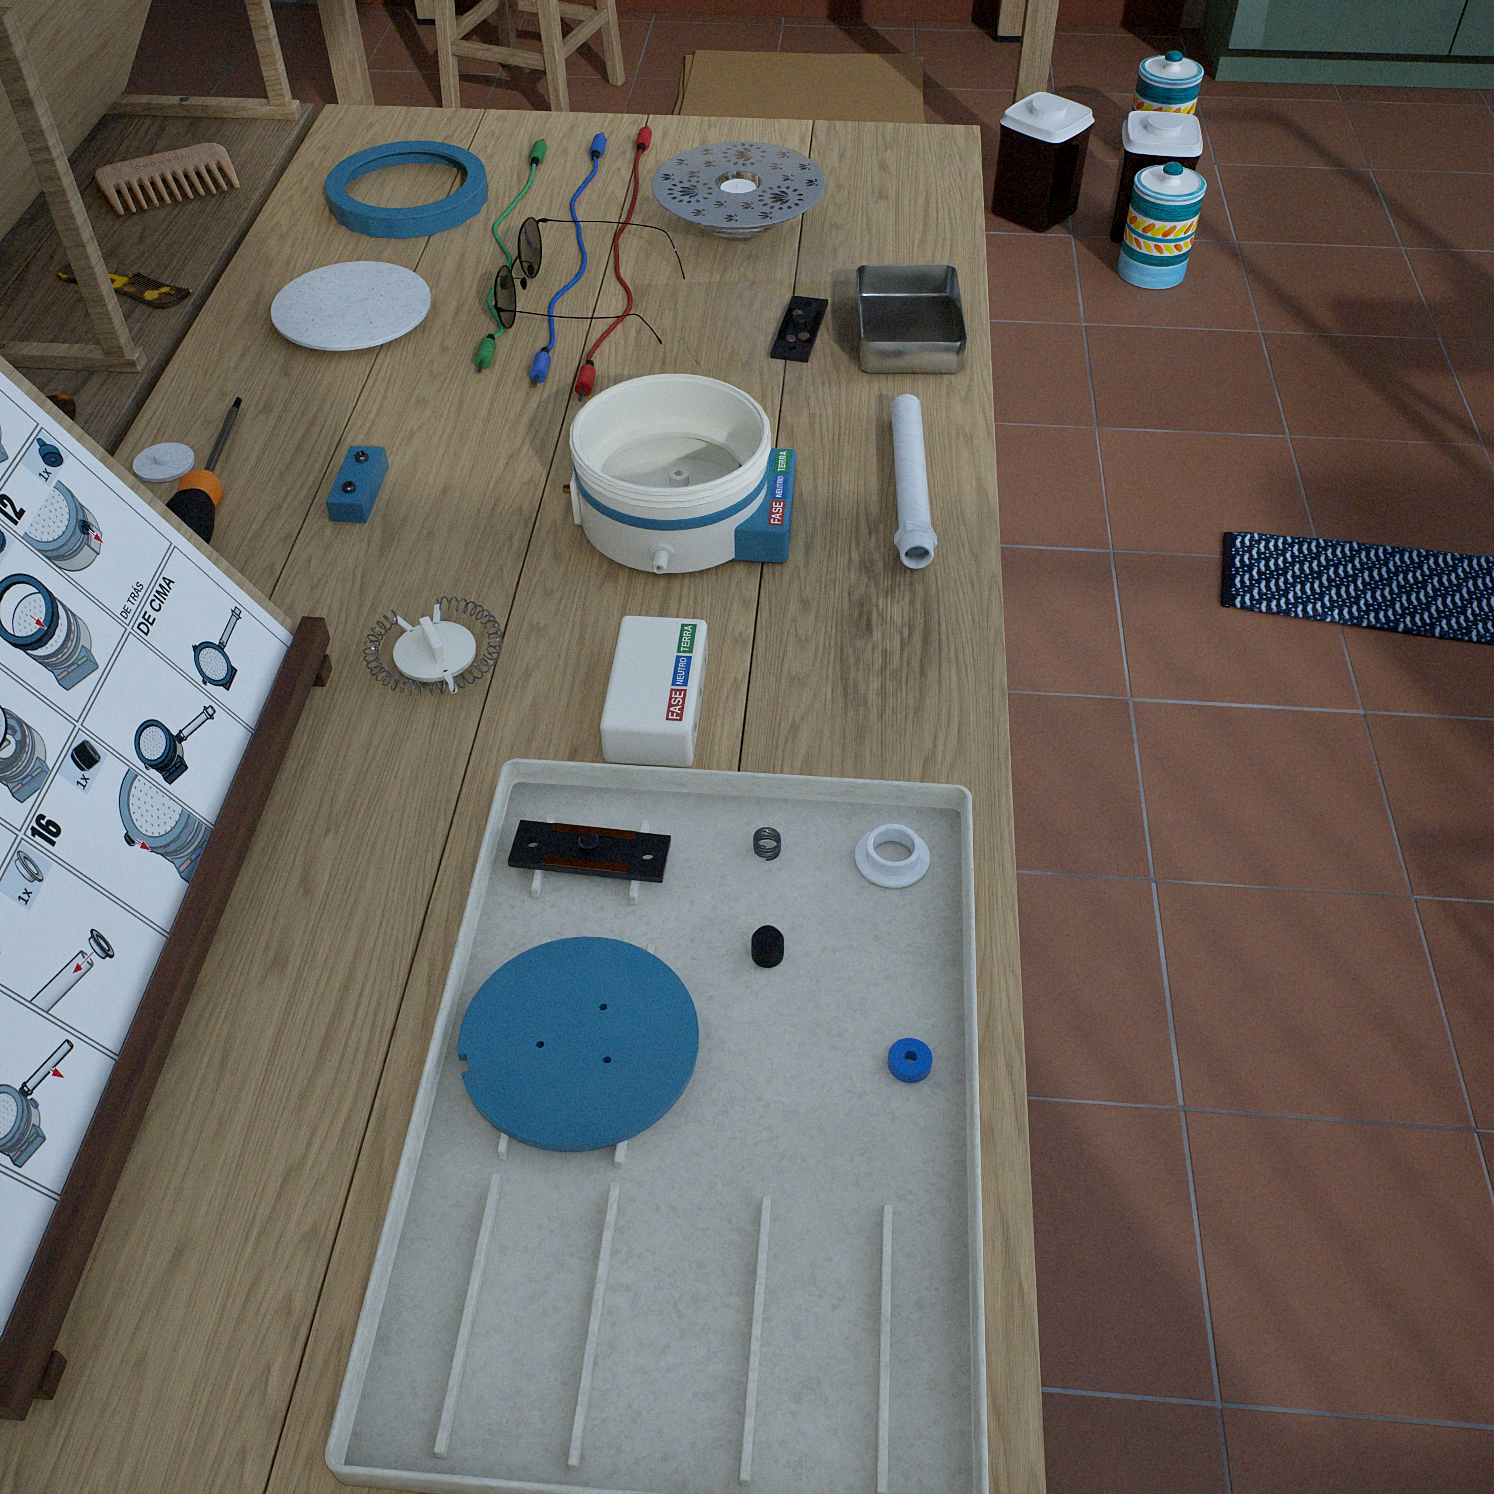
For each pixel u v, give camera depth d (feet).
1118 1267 4.741
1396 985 5.444
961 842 2.545
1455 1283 4.700
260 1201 2.131
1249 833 5.927
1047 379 8.041
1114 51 10.813
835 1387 1.943
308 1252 2.080
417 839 2.575
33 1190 2.029
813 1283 2.036
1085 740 6.267
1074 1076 5.201
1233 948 5.557
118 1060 2.175
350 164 4.092
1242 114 10.130
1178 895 5.723
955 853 2.535
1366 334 8.316
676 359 3.556
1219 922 5.637
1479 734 6.278
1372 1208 4.869
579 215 4.021
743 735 2.792
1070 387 7.990
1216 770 6.152
